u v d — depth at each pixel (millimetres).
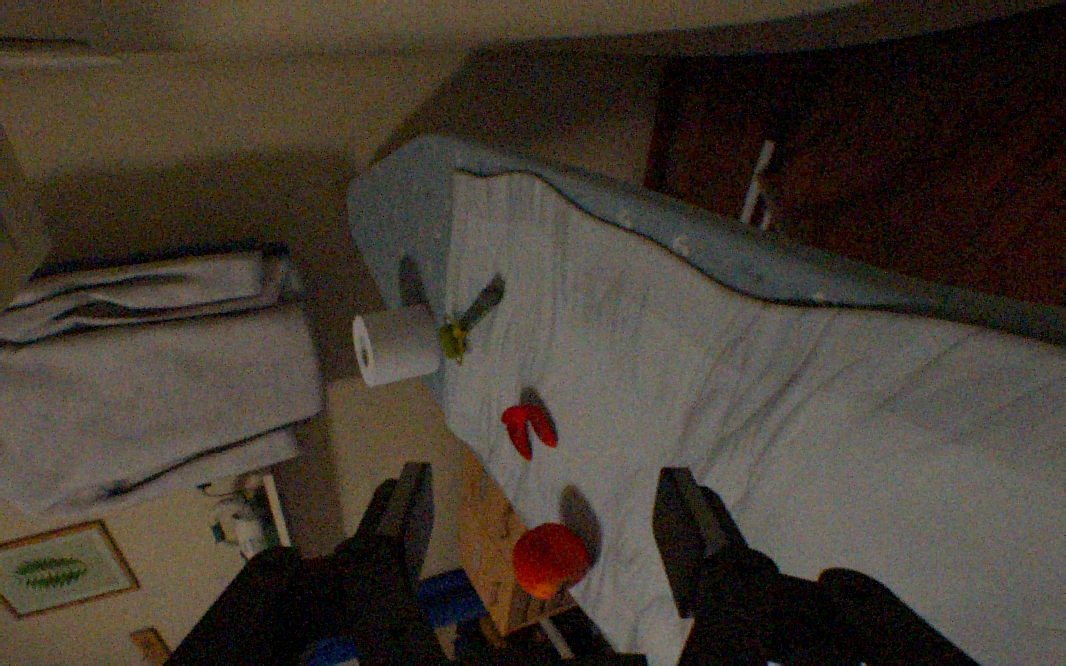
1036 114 672
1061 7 615
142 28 289
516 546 455
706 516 110
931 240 773
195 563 1475
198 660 84
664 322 308
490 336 547
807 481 236
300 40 494
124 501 1025
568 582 446
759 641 71
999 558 173
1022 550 168
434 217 610
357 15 290
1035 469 160
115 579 1390
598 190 335
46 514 991
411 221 686
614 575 425
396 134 990
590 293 371
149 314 862
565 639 2325
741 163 1040
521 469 551
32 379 837
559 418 456
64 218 858
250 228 1000
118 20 250
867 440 204
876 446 201
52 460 949
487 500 1376
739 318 252
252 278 874
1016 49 679
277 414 1045
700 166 1142
